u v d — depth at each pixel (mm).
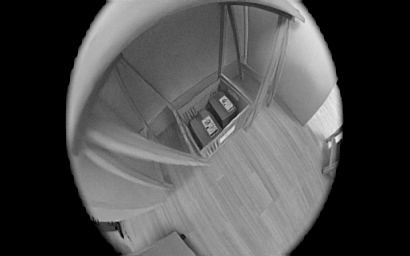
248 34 667
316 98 312
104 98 354
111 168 138
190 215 506
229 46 692
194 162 411
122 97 456
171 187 550
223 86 707
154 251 165
